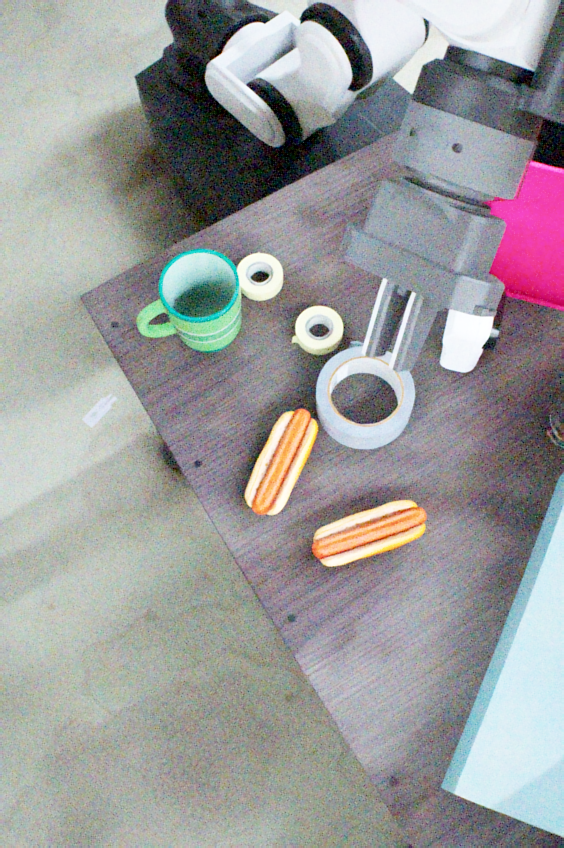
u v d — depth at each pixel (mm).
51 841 1553
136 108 2006
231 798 1573
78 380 1812
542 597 932
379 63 1301
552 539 950
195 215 1919
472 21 544
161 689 1632
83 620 1671
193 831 1557
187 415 1104
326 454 1087
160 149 1876
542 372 1113
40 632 1666
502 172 591
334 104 1387
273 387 1113
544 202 933
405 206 626
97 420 1785
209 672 1640
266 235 1175
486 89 566
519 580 1038
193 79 1799
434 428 1094
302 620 1030
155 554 1706
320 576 1044
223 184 1745
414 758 982
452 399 1105
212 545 1710
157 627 1666
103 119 1999
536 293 1118
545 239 994
